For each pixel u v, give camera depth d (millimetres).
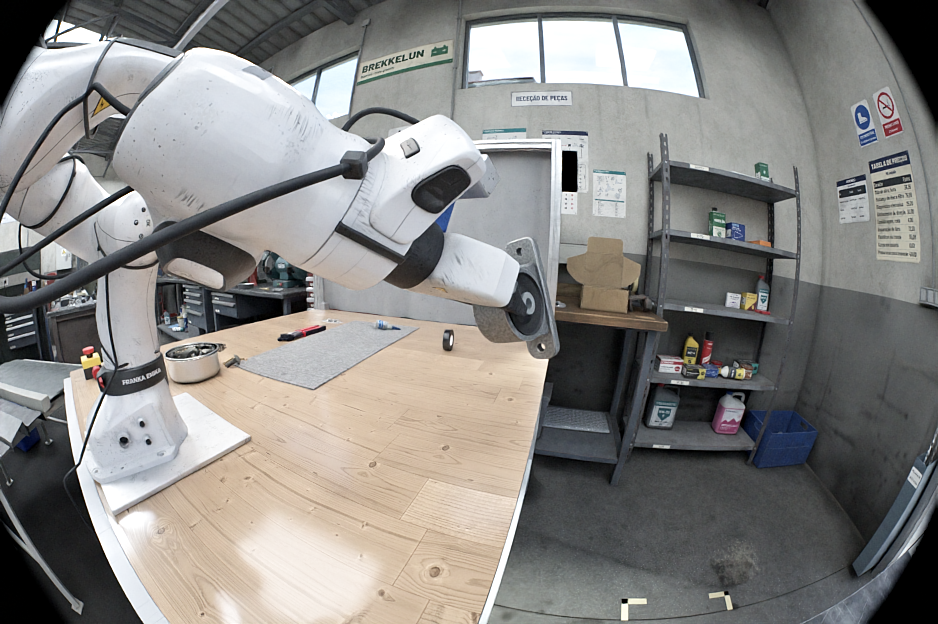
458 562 247
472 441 480
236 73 81
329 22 2119
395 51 1936
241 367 674
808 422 1143
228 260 143
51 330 1662
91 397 326
